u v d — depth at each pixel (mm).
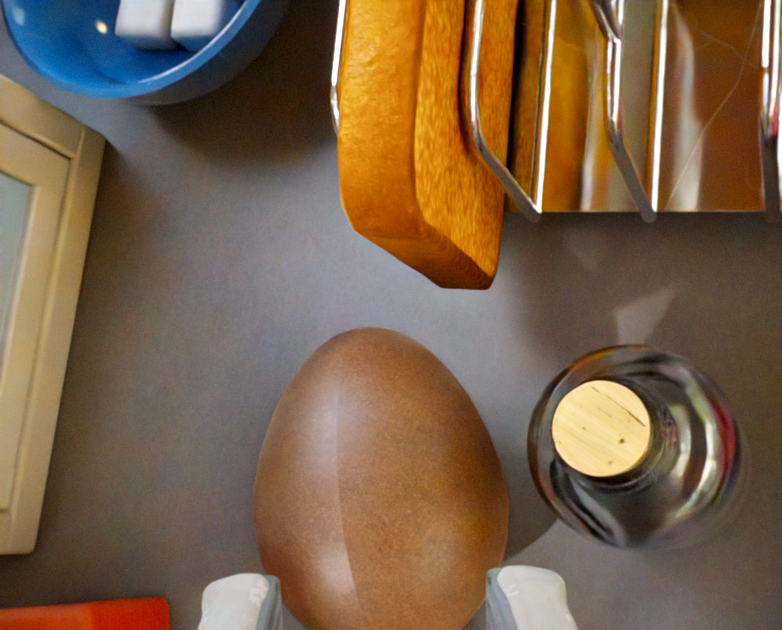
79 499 326
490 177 262
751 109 266
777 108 203
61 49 325
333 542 234
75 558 323
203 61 292
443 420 246
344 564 234
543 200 280
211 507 311
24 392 319
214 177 331
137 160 342
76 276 337
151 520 317
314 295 312
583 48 284
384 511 233
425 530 233
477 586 243
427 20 196
